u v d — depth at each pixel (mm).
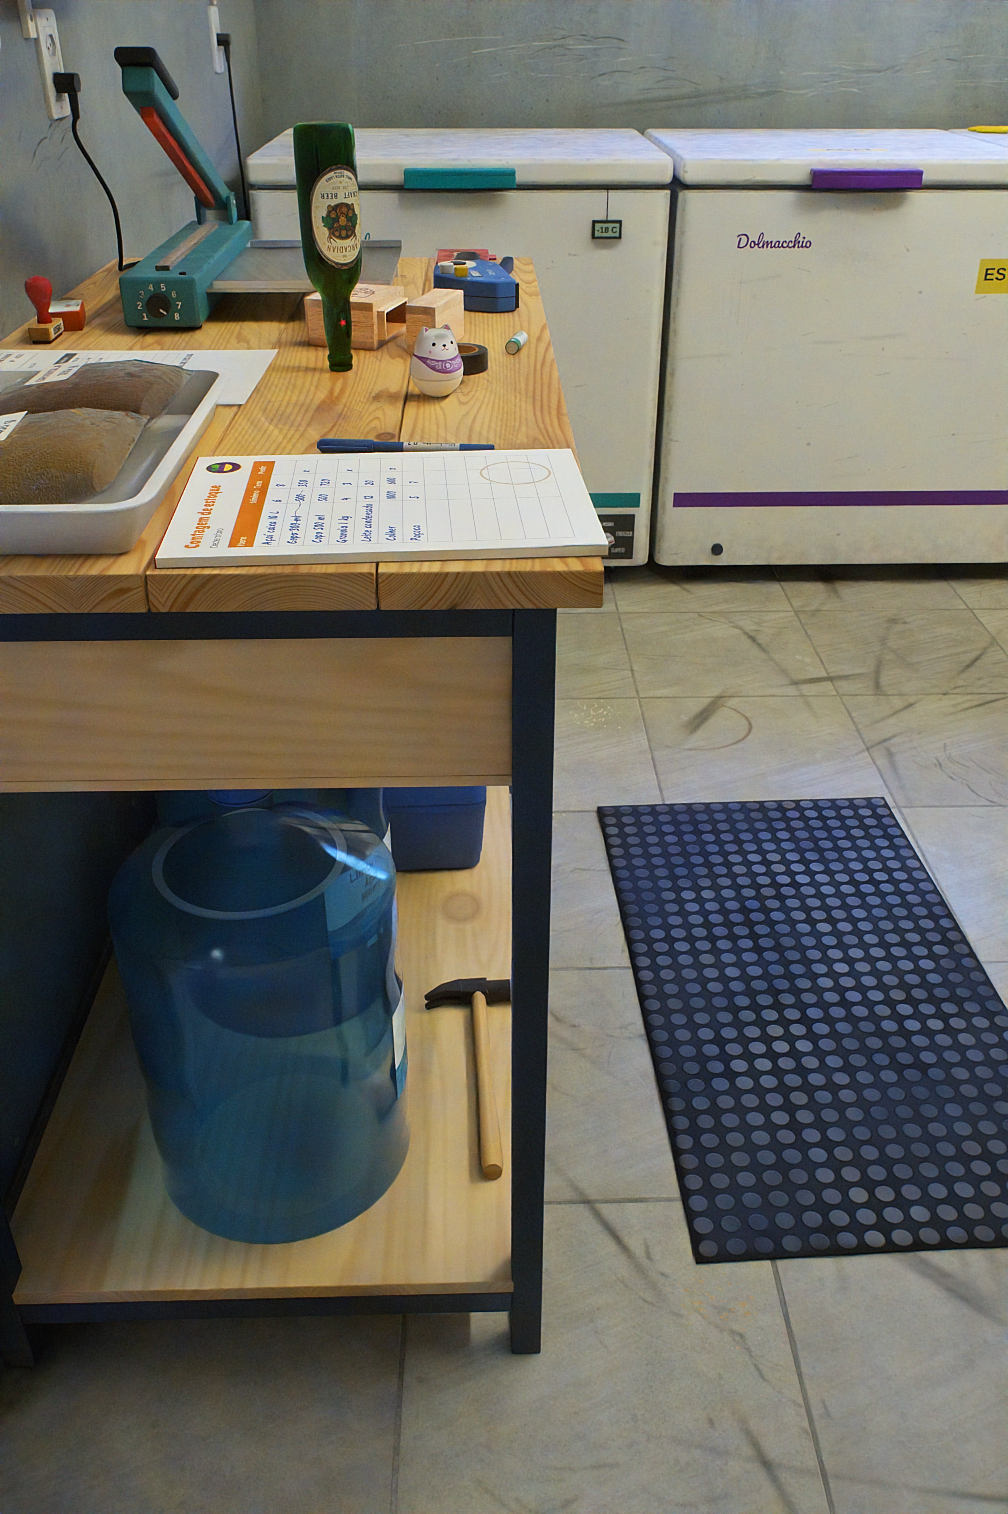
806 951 1811
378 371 1248
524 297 1562
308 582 812
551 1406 1229
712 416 2737
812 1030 1672
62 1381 1249
